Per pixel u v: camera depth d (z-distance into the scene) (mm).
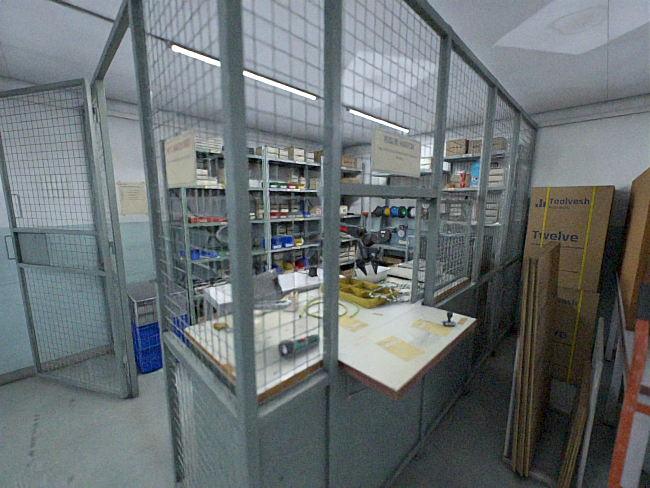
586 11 1291
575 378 2177
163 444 1644
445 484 1418
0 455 1569
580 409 1280
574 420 1318
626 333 1285
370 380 847
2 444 1640
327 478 984
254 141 3445
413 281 1376
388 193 1034
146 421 1815
